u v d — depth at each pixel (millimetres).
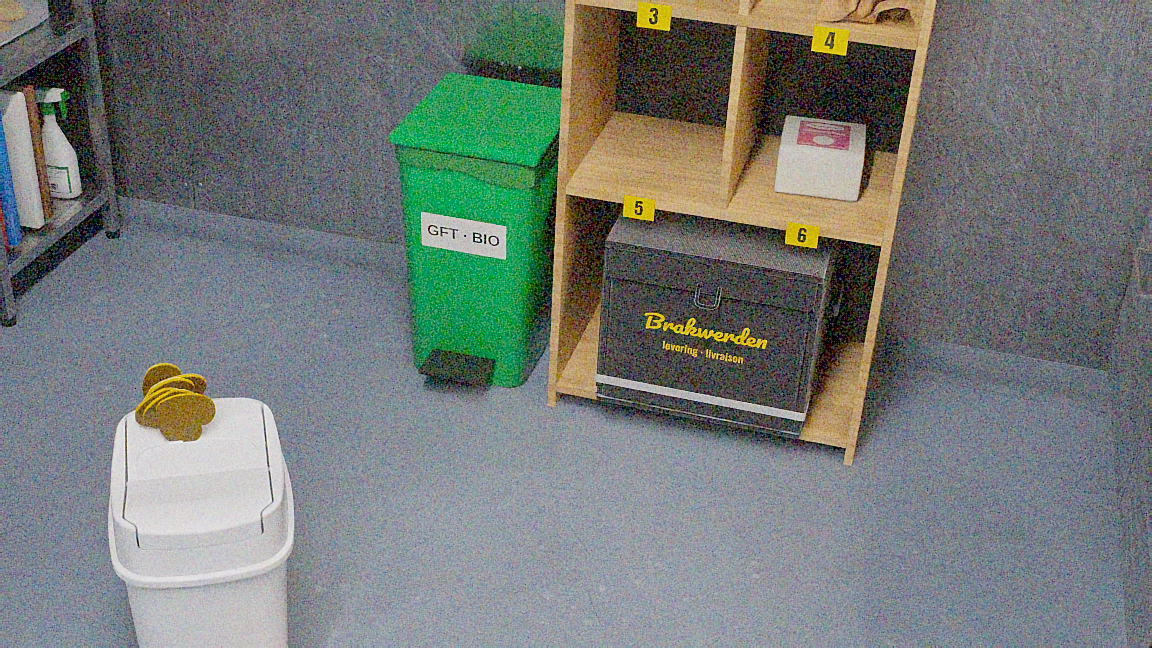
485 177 2851
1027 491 2899
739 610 2567
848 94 2962
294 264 3541
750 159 2939
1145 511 2402
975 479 2925
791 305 2752
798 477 2904
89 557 2608
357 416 3014
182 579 2040
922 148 2991
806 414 2988
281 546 2099
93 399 3023
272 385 3096
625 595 2587
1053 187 2956
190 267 3506
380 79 3252
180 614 2089
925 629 2547
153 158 3527
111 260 3517
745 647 2489
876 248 3113
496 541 2696
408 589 2575
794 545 2725
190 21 3310
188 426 2189
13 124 3193
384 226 3443
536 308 3086
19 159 3236
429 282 3031
